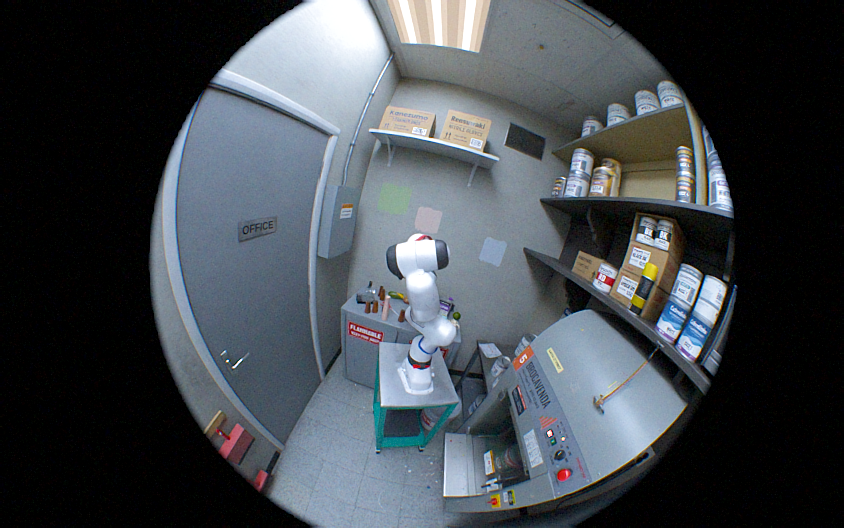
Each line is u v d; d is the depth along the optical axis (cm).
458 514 43.5
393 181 140.0
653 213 43.2
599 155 90.3
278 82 26.5
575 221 136.6
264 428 42.2
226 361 32.2
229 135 21.0
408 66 94.9
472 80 103.0
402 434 92.3
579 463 20.2
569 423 34.4
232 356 36.8
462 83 110.4
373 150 132.3
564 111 98.1
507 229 148.9
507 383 74.9
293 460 47.5
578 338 57.9
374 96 93.9
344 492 43.2
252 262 51.2
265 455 31.0
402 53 77.7
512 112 119.7
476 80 101.5
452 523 34.8
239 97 15.7
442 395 76.1
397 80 108.2
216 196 25.8
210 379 19.9
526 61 63.1
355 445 86.7
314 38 22.8
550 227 146.9
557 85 73.1
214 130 13.9
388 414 103.4
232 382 32.5
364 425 107.8
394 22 43.4
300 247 84.9
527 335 142.9
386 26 46.6
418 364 77.5
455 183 139.8
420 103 120.0
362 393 138.4
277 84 26.8
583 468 17.8
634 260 51.9
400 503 48.3
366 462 75.7
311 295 104.1
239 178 33.7
